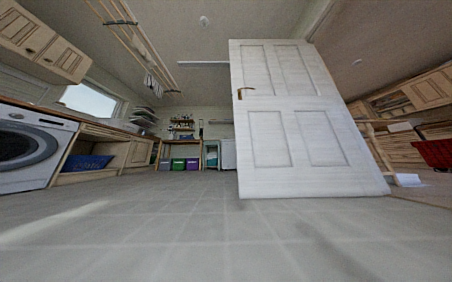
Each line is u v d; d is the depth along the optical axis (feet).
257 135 2.193
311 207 1.459
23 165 2.286
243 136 2.170
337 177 1.899
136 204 1.646
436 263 0.678
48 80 3.641
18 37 2.756
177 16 3.578
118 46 4.493
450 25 3.944
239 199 1.782
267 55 3.080
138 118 7.005
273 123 2.296
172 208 1.494
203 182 3.107
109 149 4.949
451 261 0.689
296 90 2.630
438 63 5.548
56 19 3.606
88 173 3.595
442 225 1.043
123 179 3.788
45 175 2.651
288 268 0.662
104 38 4.190
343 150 2.096
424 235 0.917
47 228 1.092
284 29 3.988
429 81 5.324
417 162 5.305
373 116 7.474
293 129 2.235
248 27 3.910
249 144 2.109
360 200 1.665
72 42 4.314
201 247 0.829
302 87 2.666
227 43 4.442
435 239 0.871
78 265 0.701
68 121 3.052
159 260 0.727
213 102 9.087
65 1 3.202
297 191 1.815
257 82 2.718
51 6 3.301
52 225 1.142
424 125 5.156
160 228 1.064
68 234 0.998
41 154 2.513
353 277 0.607
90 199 1.889
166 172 5.625
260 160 2.011
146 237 0.944
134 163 5.291
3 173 2.146
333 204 1.540
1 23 2.545
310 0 3.168
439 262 0.684
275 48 3.253
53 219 1.259
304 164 1.978
